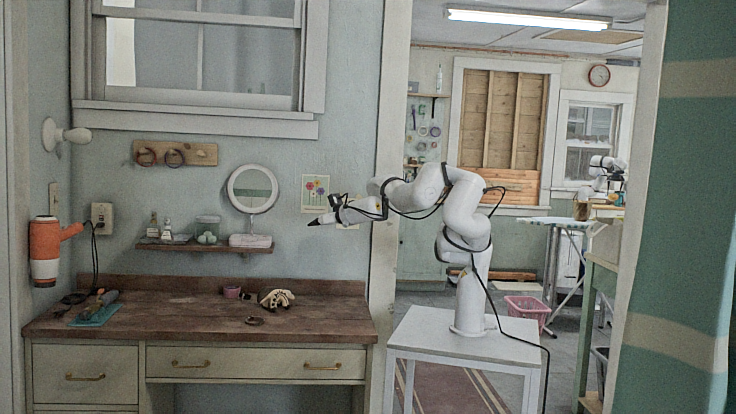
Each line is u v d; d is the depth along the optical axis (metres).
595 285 3.173
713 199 0.578
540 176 6.267
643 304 0.635
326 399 2.415
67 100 2.140
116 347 1.859
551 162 6.238
